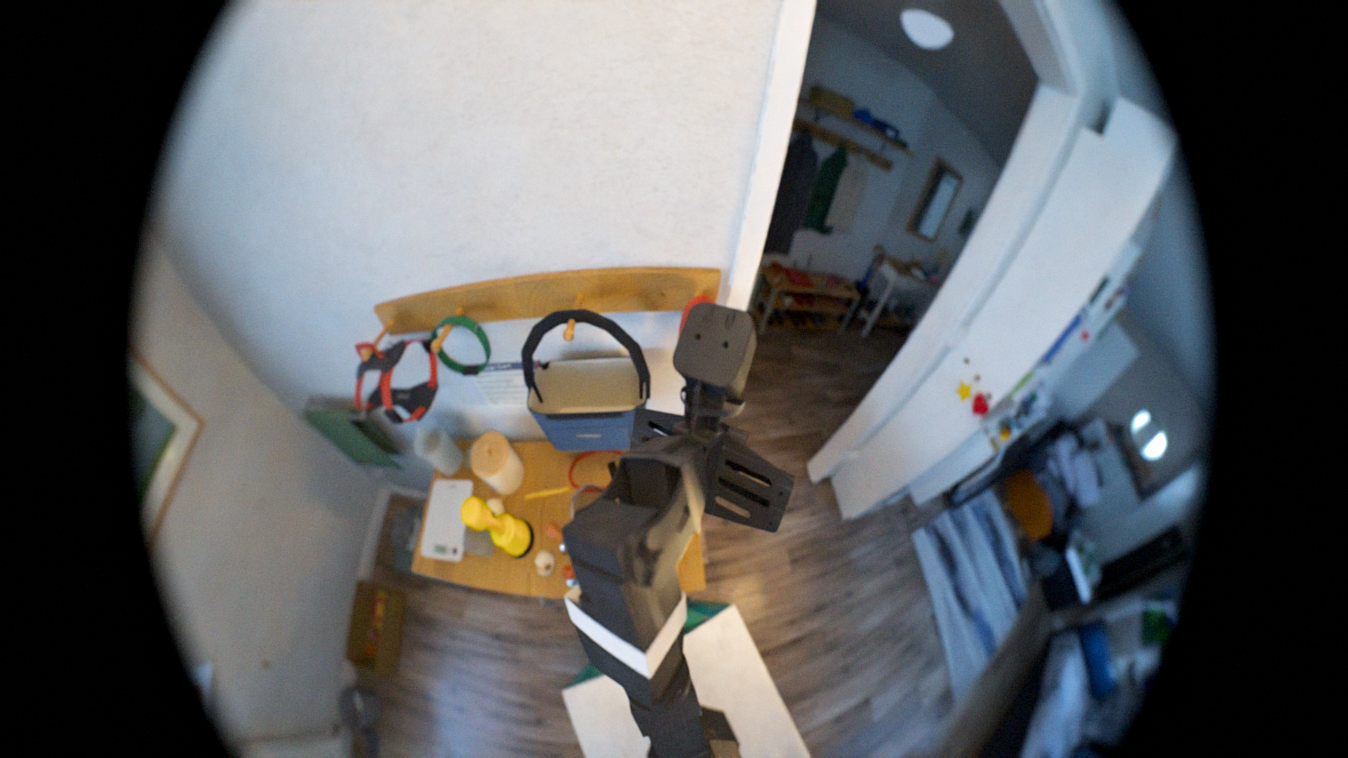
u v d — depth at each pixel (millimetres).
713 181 356
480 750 544
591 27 194
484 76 200
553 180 323
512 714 705
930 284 2096
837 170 1581
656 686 106
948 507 1413
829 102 1140
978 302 571
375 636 648
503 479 609
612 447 559
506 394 633
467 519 395
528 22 171
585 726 349
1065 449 902
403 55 135
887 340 2615
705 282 465
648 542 103
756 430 1799
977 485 1369
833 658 946
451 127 228
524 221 356
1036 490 1009
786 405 1943
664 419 223
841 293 2138
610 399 637
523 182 314
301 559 426
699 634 499
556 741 674
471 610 958
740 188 366
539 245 389
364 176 211
